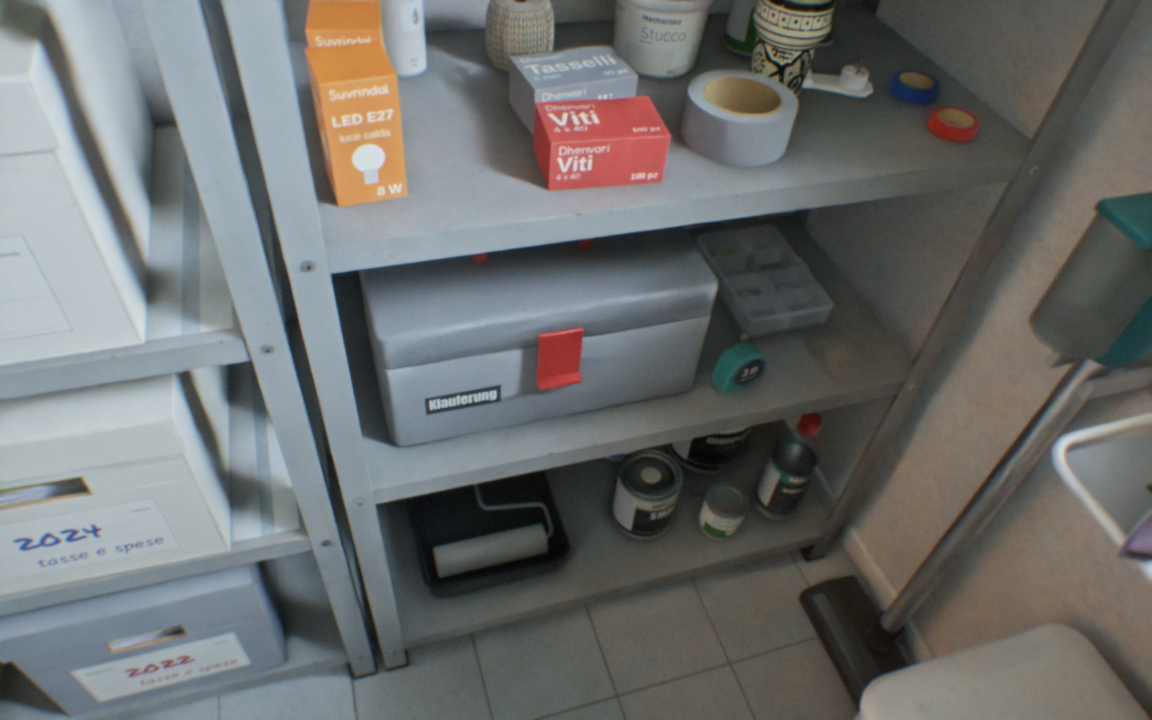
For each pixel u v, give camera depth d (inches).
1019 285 40.63
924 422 49.43
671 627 54.58
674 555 54.41
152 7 20.19
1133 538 20.81
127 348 27.85
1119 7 29.87
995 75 39.82
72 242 24.57
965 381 45.45
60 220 23.96
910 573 53.33
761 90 33.42
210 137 23.00
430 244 28.19
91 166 25.57
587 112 30.21
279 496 39.73
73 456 30.22
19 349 26.66
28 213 23.52
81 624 38.23
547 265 37.47
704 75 33.31
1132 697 35.66
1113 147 34.54
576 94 32.00
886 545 55.41
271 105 22.88
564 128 29.30
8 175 22.58
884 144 34.28
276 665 47.22
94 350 27.61
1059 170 37.27
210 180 23.92
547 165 29.71
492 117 33.39
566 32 39.40
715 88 33.44
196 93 22.01
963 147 34.62
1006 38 38.83
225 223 25.08
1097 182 35.53
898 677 35.53
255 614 42.64
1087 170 35.90
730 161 32.09
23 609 35.81
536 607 51.06
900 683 35.28
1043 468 41.12
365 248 27.48
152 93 37.27
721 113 31.25
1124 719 34.64
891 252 49.69
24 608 35.78
